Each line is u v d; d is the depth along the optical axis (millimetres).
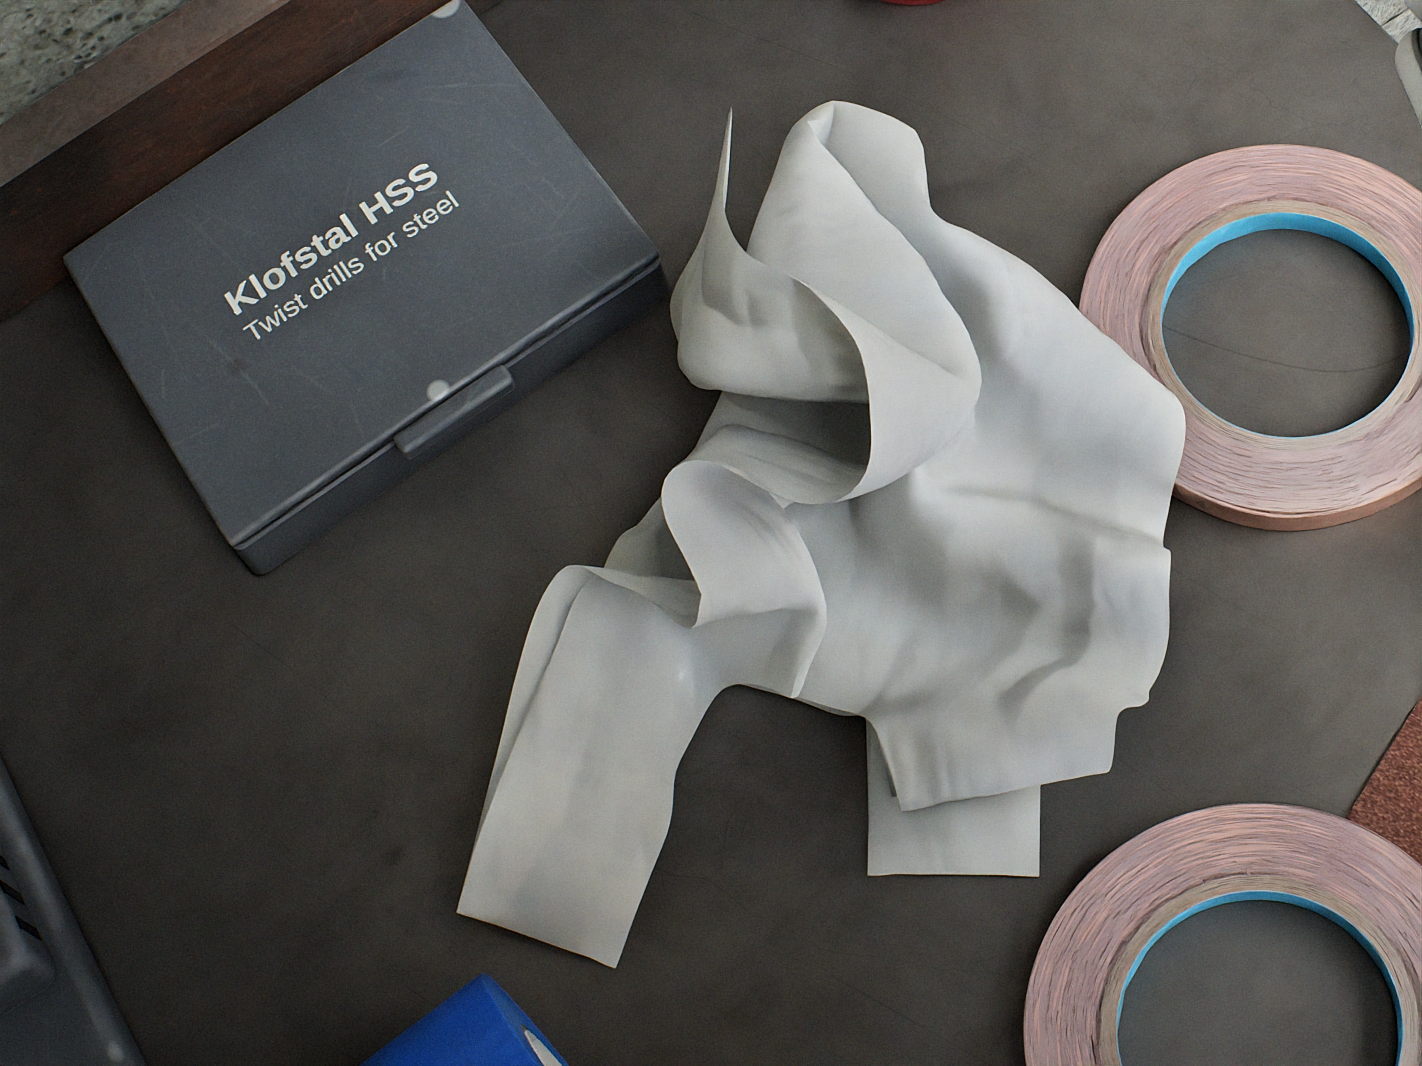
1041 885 631
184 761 641
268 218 694
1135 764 648
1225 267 722
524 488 684
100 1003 587
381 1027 608
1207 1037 612
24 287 703
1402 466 681
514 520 679
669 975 617
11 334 706
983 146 741
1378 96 752
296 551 671
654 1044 608
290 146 706
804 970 619
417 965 616
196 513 678
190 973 612
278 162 704
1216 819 631
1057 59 757
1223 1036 612
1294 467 680
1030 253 723
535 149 706
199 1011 607
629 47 758
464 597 668
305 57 719
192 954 615
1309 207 721
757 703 655
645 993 615
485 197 698
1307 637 666
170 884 624
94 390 697
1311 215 720
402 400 666
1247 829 630
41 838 629
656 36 760
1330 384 704
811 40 760
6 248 684
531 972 616
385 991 612
